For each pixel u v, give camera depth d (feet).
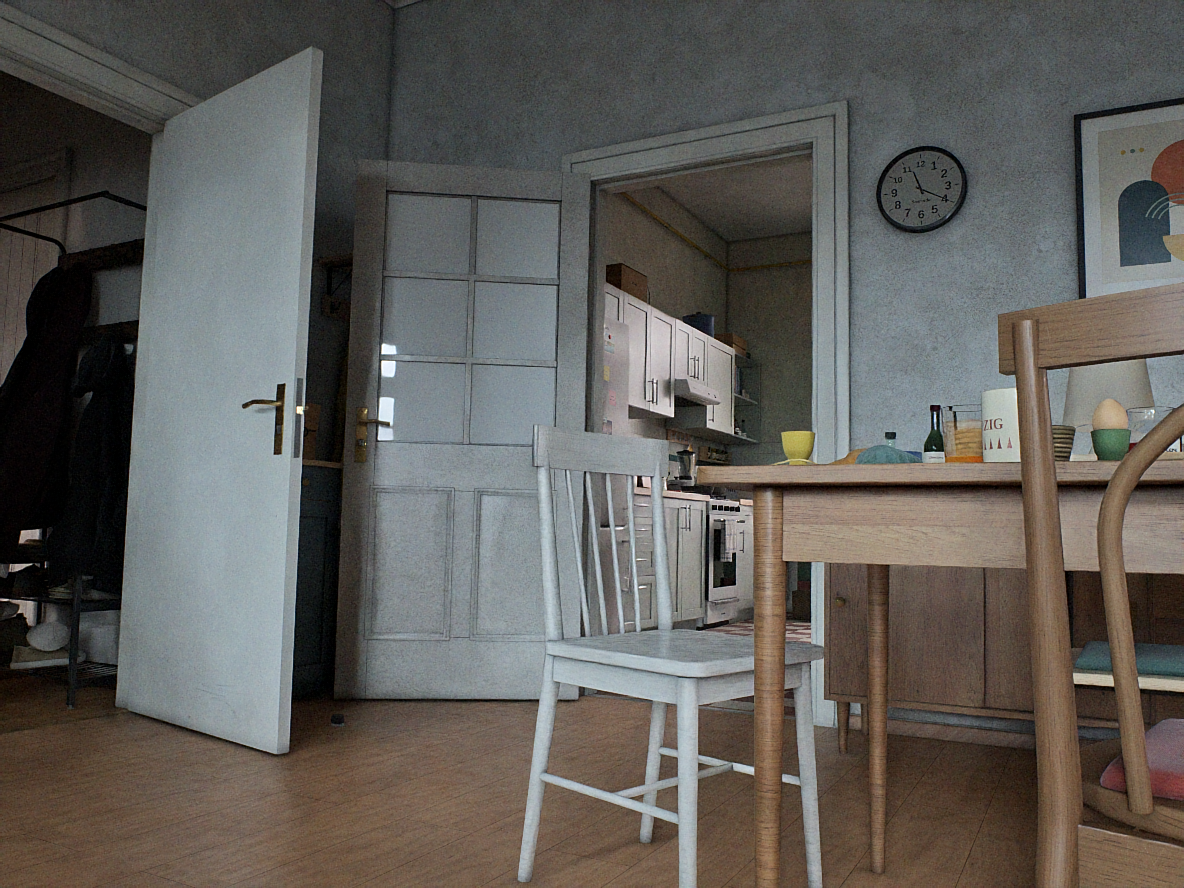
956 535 3.787
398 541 11.785
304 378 9.063
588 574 12.472
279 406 9.037
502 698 11.773
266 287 9.402
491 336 12.185
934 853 6.408
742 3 11.951
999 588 8.745
